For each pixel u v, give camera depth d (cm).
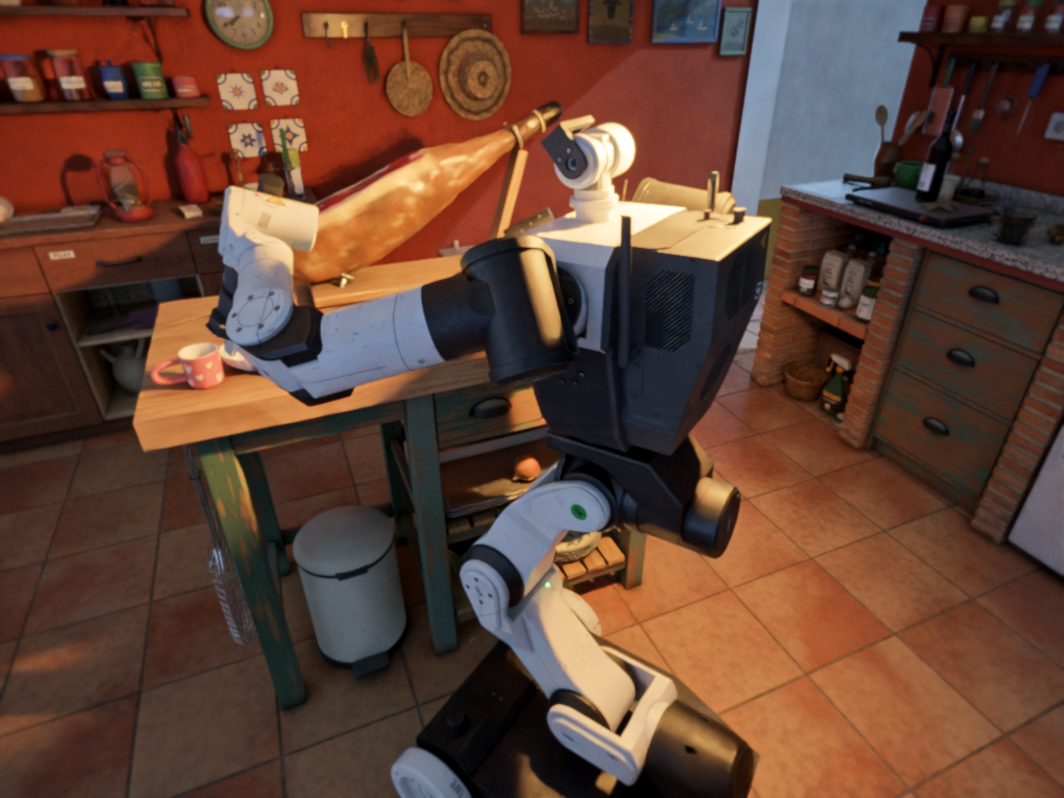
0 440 251.2
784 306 285.3
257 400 118.2
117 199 239.2
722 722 140.9
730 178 384.6
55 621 185.1
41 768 148.6
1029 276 187.1
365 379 71.2
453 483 168.8
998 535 212.2
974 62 241.1
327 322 69.8
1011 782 146.6
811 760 150.8
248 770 148.5
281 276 80.9
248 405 118.0
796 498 234.1
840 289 275.6
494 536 120.4
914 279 225.8
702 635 181.5
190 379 120.0
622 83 330.5
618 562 188.8
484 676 148.2
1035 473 199.0
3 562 205.2
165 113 259.3
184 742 154.1
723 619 186.4
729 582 198.8
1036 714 161.1
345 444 263.2
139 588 195.9
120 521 222.2
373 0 270.2
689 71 342.3
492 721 138.7
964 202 238.4
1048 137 225.3
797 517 225.1
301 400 76.1
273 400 119.5
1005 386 204.1
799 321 293.6
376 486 239.4
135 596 193.2
